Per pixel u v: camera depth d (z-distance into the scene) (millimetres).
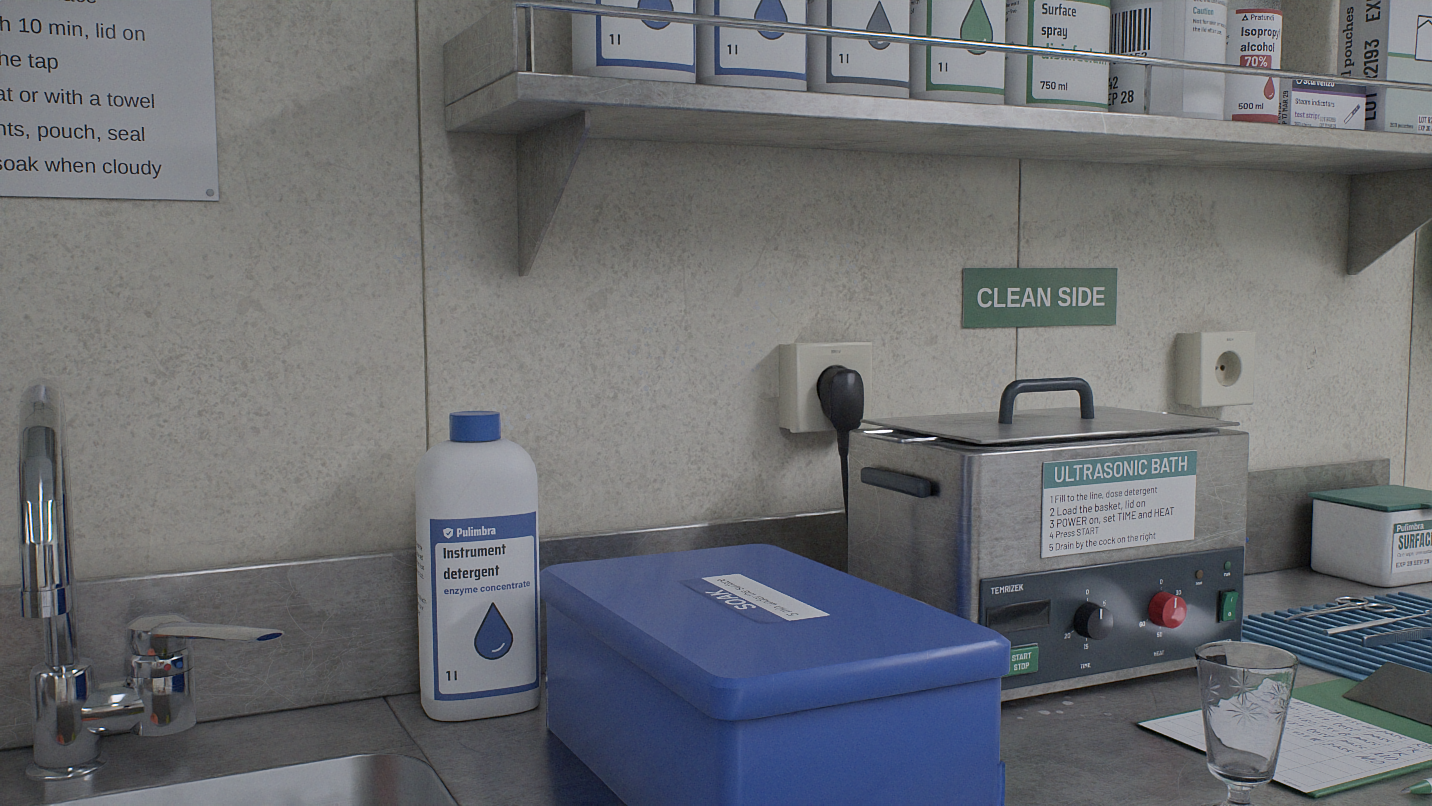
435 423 1062
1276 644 1167
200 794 873
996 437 984
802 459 1218
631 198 1120
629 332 1130
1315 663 1118
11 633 923
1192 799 833
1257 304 1461
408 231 1039
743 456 1190
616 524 1141
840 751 718
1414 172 1434
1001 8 1108
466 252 1061
